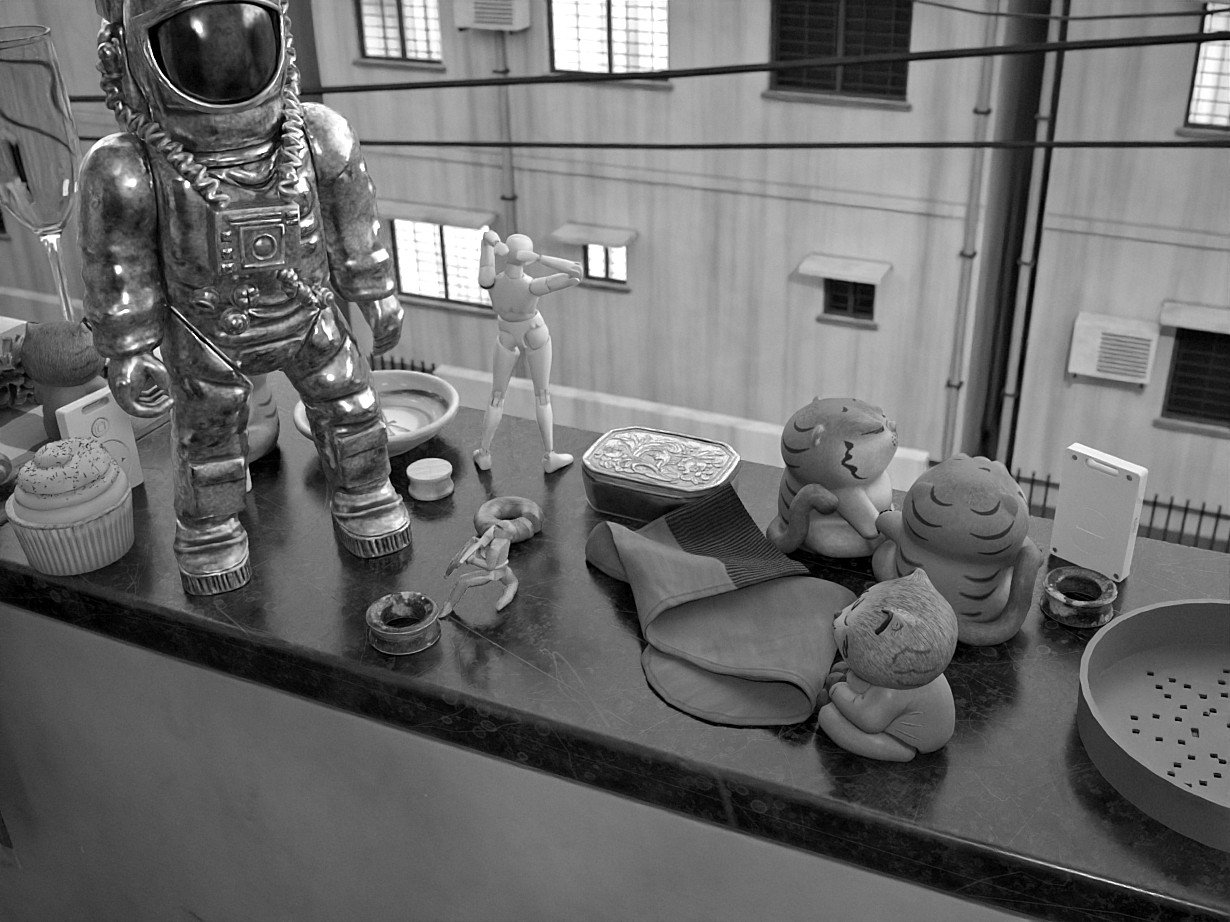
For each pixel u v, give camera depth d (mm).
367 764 657
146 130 559
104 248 567
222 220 559
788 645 579
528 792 615
